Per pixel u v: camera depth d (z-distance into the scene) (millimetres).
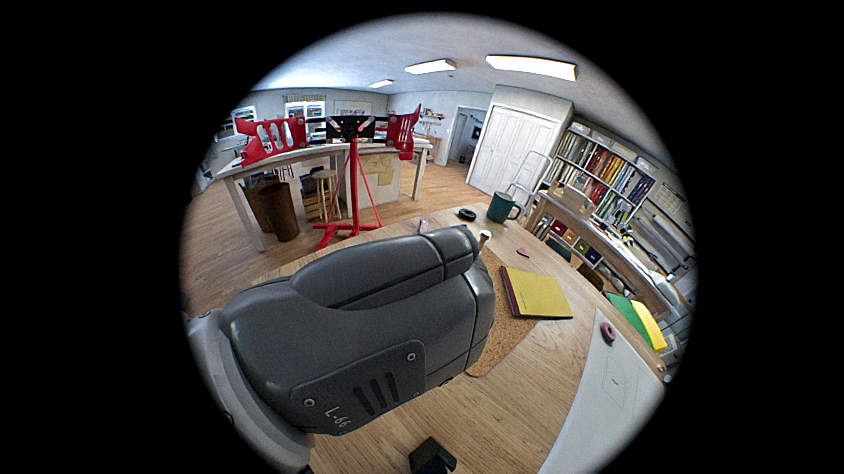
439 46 1132
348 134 868
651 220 1606
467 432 154
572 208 1285
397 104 4707
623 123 1075
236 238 1215
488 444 143
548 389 206
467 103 3197
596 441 130
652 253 1752
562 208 1332
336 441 114
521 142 2479
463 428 158
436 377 59
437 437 145
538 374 225
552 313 313
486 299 63
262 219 1258
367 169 1689
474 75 1914
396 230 408
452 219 505
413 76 2478
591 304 385
